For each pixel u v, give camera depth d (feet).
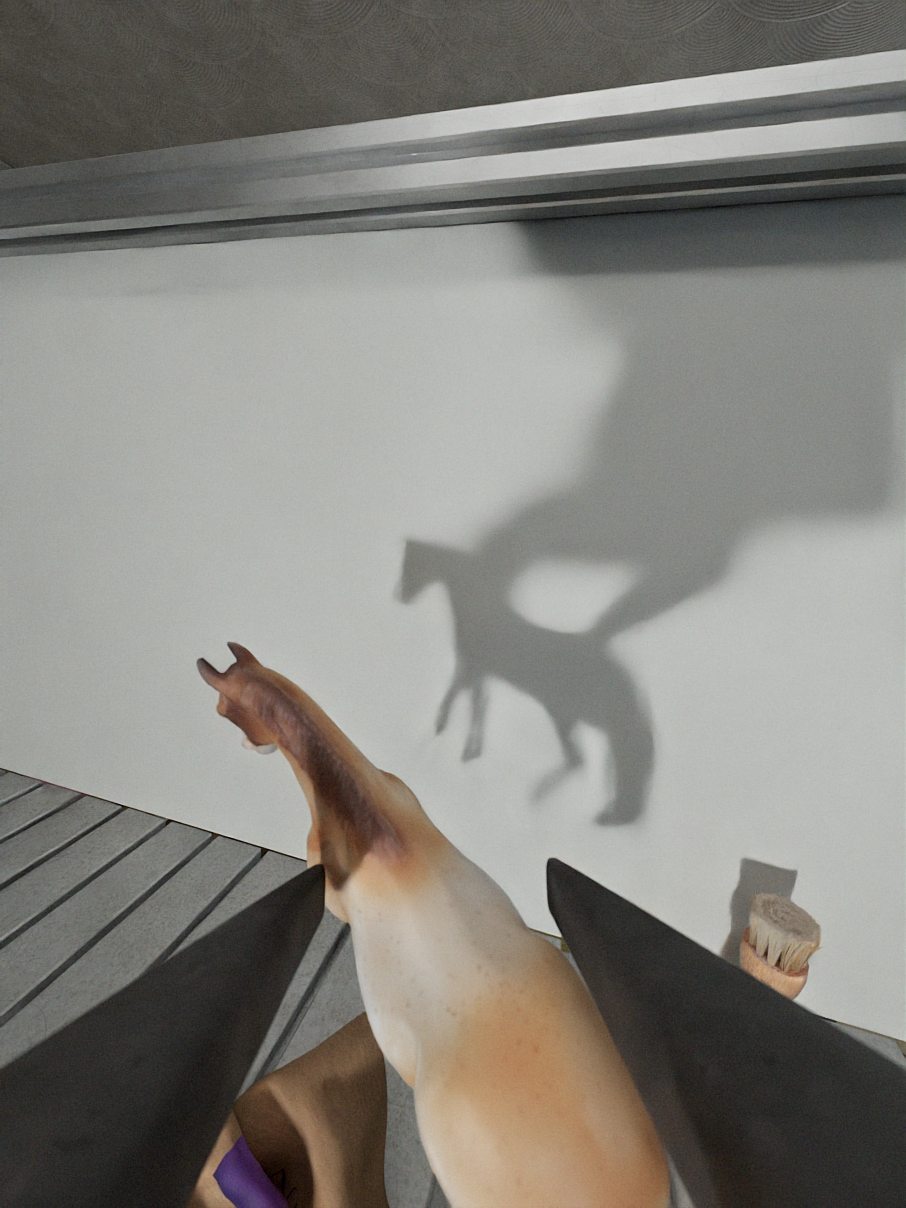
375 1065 0.825
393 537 1.229
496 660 1.217
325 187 0.982
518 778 1.264
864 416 0.916
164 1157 0.187
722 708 1.090
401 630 1.274
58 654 1.652
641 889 1.229
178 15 3.657
